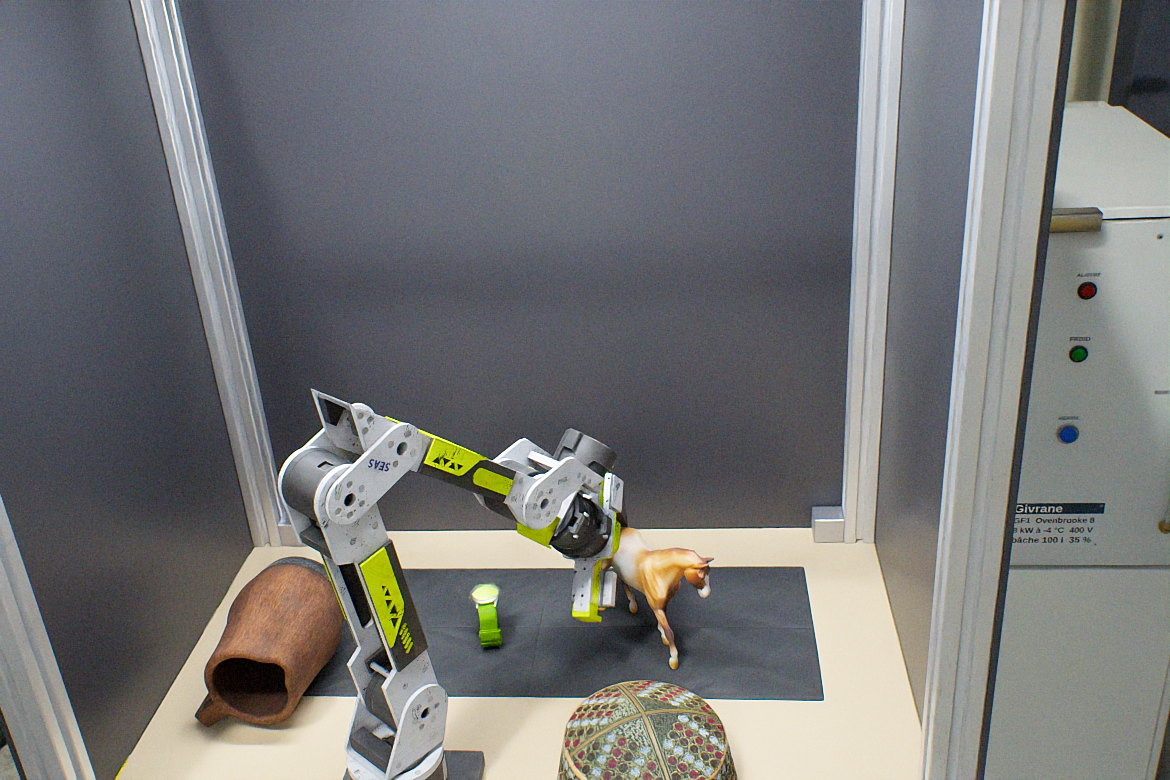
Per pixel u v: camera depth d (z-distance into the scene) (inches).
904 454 51.04
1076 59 86.33
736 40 51.29
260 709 50.57
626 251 56.13
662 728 44.52
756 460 60.69
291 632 49.81
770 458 60.57
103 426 48.23
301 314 59.11
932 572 45.29
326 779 47.81
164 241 54.08
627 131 53.51
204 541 57.74
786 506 61.79
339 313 58.90
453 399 60.58
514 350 59.01
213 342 58.48
